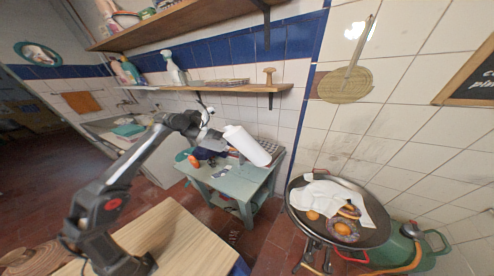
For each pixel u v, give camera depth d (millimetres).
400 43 432
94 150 2520
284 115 805
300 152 923
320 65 570
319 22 491
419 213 766
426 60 428
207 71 886
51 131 3539
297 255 939
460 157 532
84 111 1675
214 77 888
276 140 966
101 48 1061
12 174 1966
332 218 516
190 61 905
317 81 612
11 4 1184
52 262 830
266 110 847
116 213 279
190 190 1521
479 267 552
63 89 1549
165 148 1353
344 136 706
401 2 387
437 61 419
